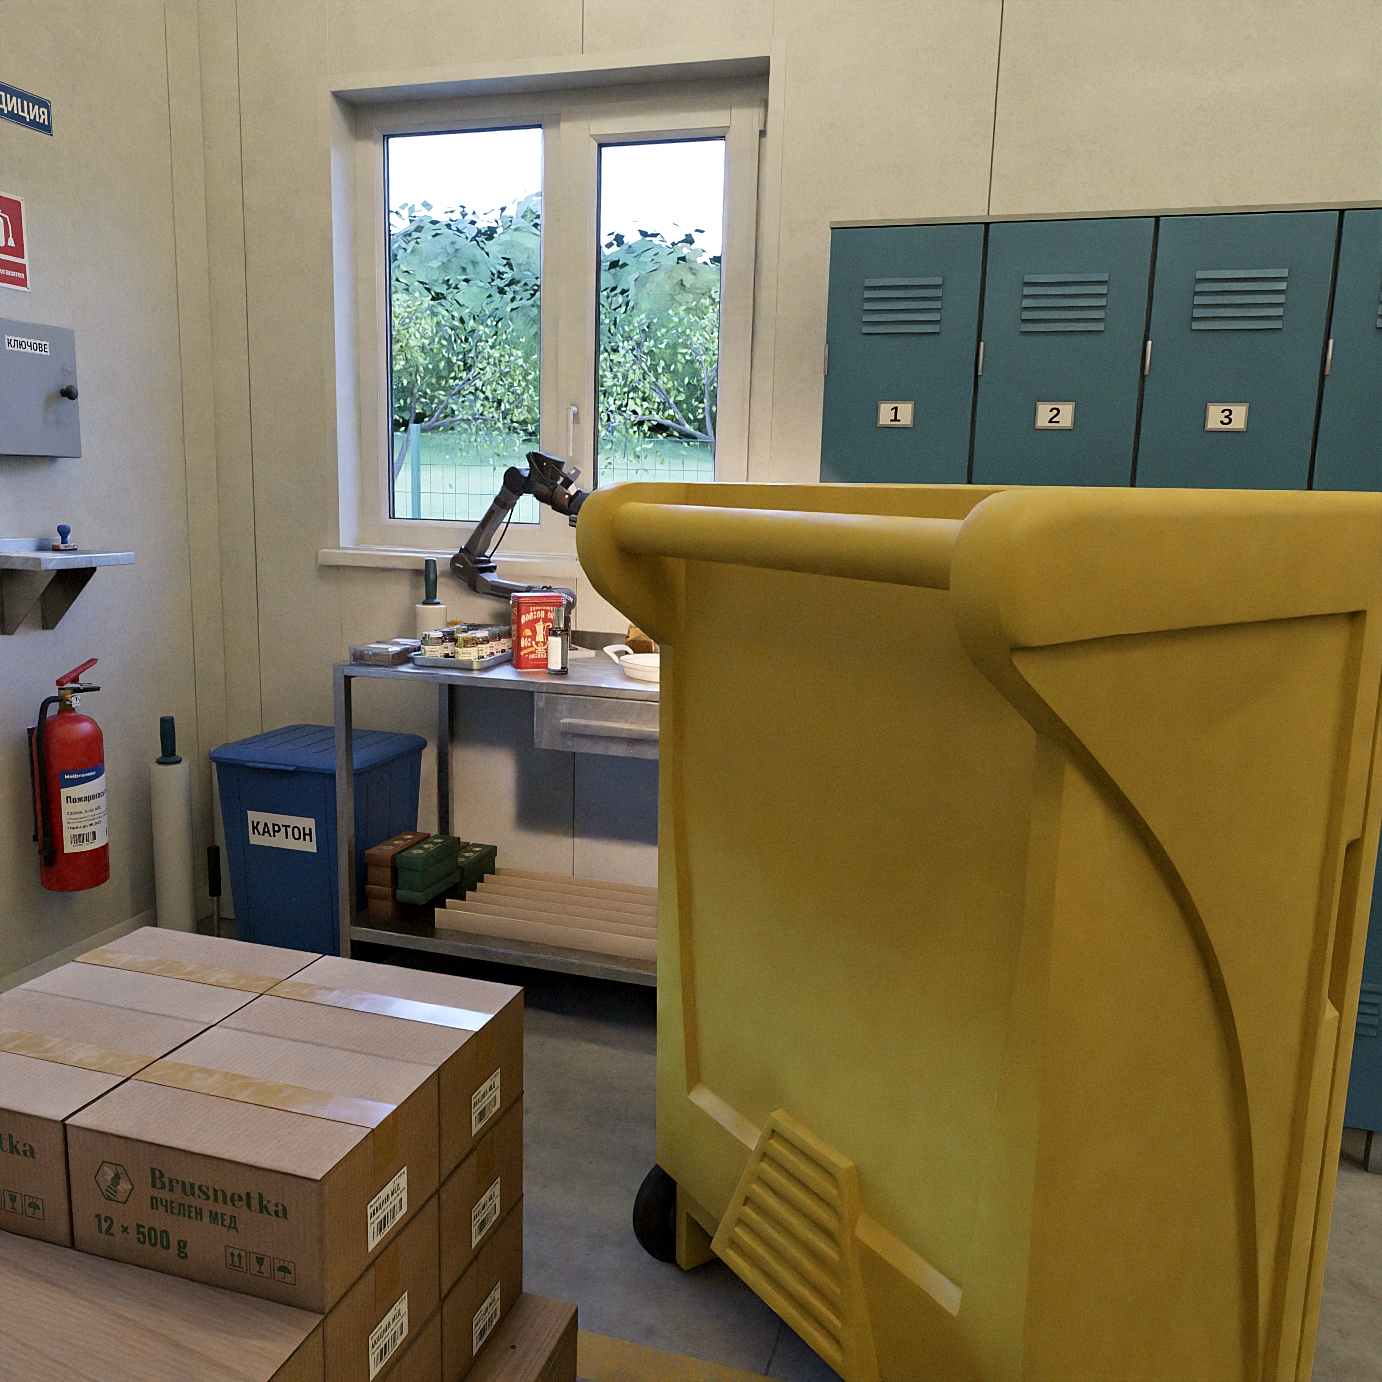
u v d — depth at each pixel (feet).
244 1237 3.910
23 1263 4.082
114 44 9.502
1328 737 4.437
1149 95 8.297
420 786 10.954
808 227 9.126
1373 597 4.353
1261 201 8.198
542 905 9.497
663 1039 6.043
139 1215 4.036
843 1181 4.873
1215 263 6.884
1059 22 8.391
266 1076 4.402
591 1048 8.909
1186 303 6.962
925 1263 4.576
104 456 9.734
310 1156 3.895
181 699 10.840
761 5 8.969
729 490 5.228
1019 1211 4.047
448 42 9.743
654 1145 7.621
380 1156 4.127
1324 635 4.306
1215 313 6.918
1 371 8.456
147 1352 3.683
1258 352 6.891
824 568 4.141
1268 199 8.183
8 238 8.677
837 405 7.655
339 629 10.944
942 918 4.333
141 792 10.440
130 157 9.754
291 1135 4.016
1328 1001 4.753
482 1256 5.034
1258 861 4.309
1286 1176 4.813
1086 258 7.082
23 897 9.287
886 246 7.410
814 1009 5.044
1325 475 6.890
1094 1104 4.093
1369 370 6.740
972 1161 4.315
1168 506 3.618
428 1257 4.553
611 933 9.096
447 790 10.725
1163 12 8.192
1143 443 7.151
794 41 8.940
